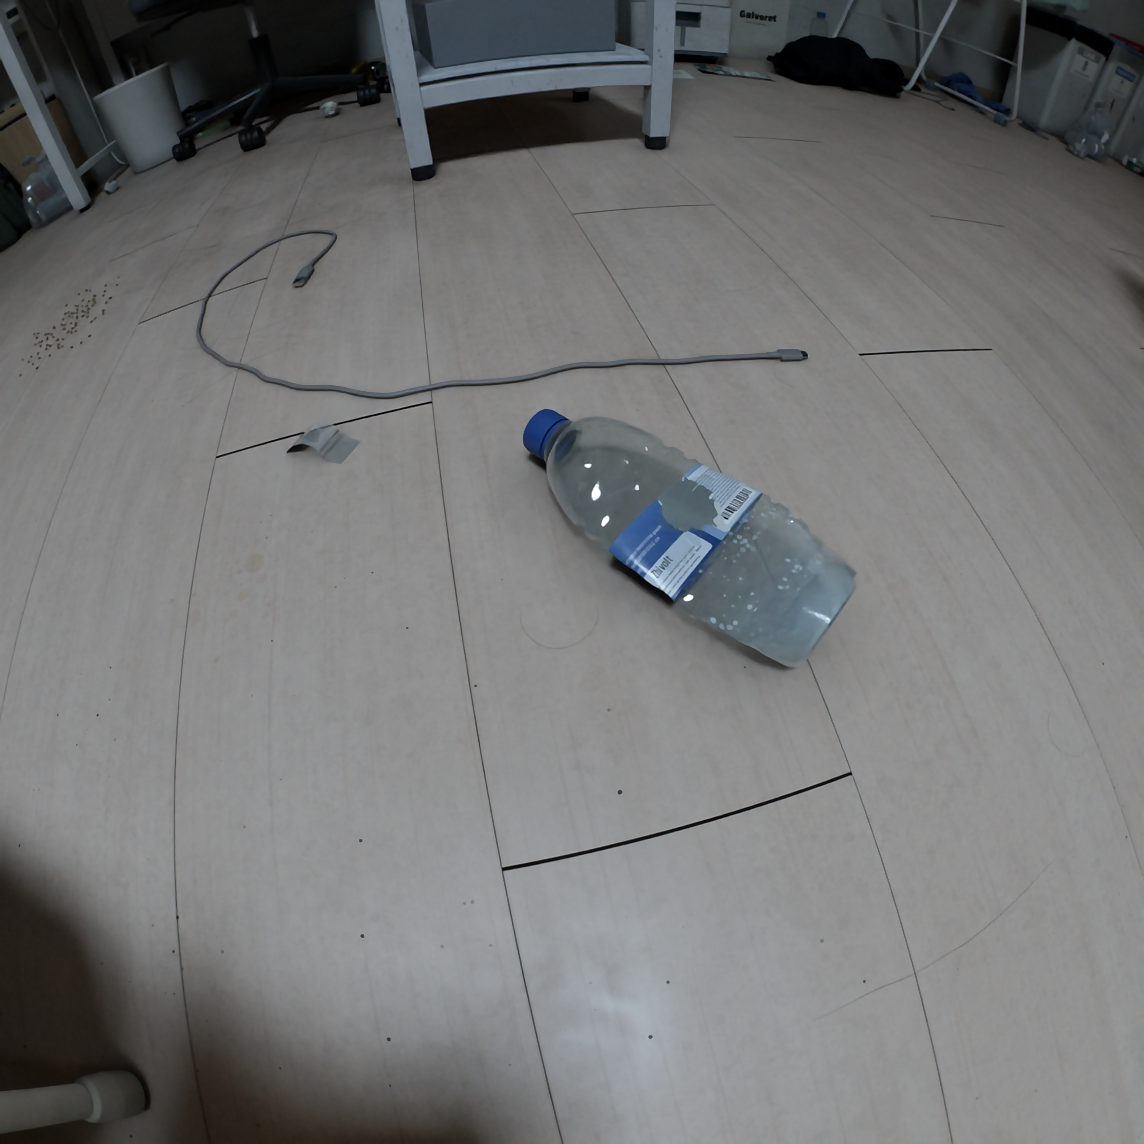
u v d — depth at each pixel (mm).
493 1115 184
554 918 233
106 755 277
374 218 616
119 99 861
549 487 362
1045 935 195
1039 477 352
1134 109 1111
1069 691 264
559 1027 206
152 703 295
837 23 1290
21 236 1032
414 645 309
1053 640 282
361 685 298
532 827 256
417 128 609
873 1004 196
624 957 222
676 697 286
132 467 406
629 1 1052
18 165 934
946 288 498
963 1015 184
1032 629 288
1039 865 216
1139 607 287
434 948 227
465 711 288
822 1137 164
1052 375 422
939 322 459
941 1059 174
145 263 655
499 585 326
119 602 335
